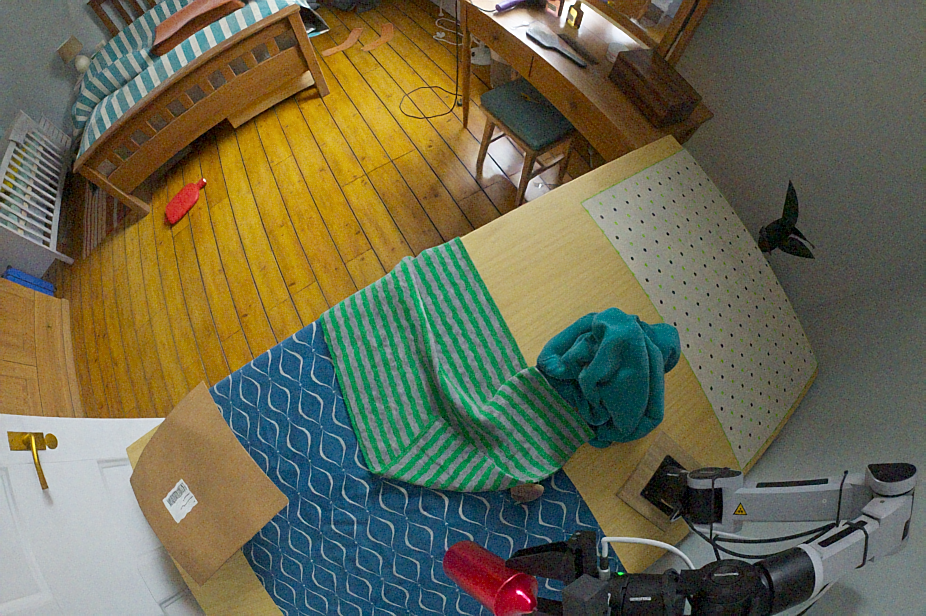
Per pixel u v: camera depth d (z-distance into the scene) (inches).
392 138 63.52
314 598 17.78
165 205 60.96
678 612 6.72
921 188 12.04
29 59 30.61
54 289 54.50
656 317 23.08
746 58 25.98
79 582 9.52
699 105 30.74
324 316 22.69
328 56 71.70
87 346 52.20
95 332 53.11
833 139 21.13
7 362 29.43
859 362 17.98
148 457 15.97
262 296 55.30
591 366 17.41
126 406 49.30
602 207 25.26
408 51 71.28
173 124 48.63
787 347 22.31
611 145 32.22
